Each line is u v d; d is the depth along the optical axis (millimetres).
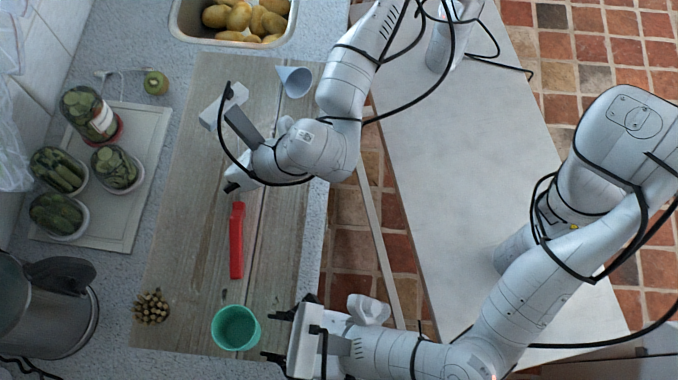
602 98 458
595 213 626
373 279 1841
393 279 1841
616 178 463
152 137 1014
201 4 1289
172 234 953
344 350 640
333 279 1835
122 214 951
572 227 822
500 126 1260
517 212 1178
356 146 661
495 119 1267
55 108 1049
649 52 2244
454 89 1296
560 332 1080
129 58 1096
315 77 1088
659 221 462
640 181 449
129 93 1064
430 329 1779
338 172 658
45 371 860
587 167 489
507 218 1172
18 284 688
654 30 2291
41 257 932
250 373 868
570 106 2128
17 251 935
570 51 2233
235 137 1031
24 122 950
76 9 1084
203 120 748
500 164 1222
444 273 1121
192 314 901
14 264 700
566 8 2324
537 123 1266
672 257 1896
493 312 536
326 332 552
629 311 1818
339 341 632
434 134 1247
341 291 1820
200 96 1064
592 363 1318
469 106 1279
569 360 1452
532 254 522
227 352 878
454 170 1213
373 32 665
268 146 714
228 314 853
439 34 1189
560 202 661
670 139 427
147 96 1063
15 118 922
